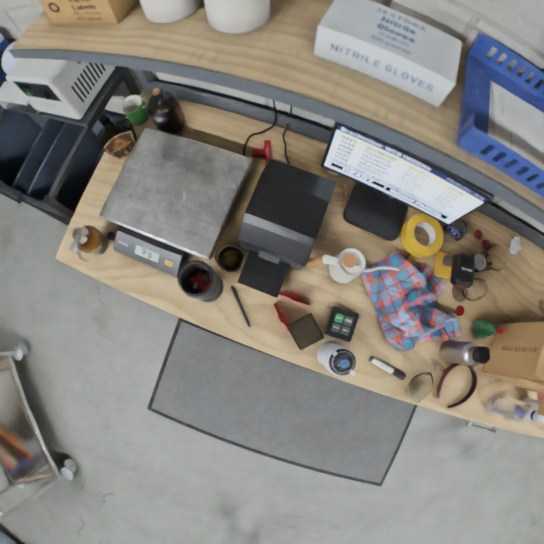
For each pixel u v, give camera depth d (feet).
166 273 3.488
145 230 3.301
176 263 3.342
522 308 3.425
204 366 6.201
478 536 5.526
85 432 5.991
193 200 3.343
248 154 3.676
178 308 3.437
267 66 1.588
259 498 5.830
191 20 1.652
